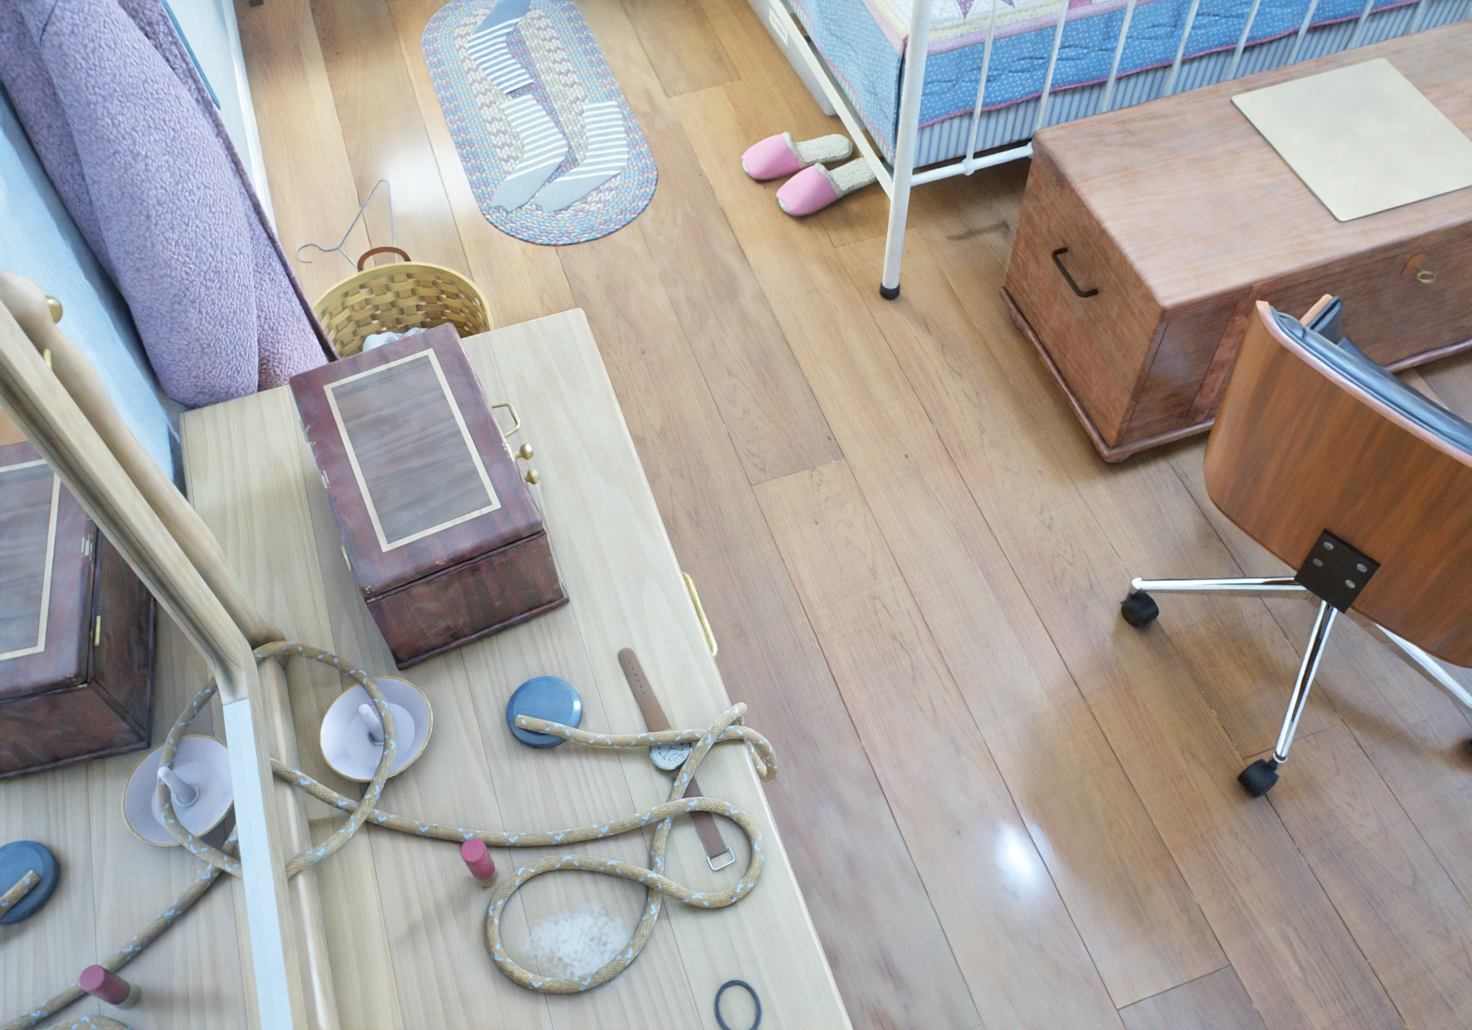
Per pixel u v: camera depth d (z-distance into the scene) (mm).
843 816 1998
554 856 1088
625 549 1277
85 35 1094
